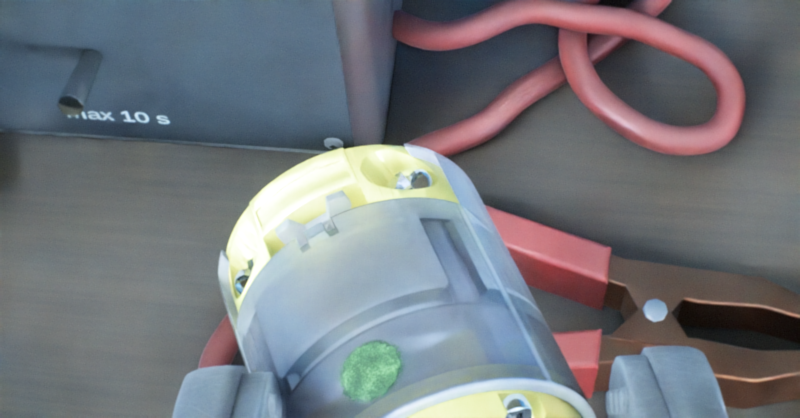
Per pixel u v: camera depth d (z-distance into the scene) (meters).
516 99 0.453
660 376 0.159
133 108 0.437
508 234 0.419
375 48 0.411
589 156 0.453
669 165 0.450
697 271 0.413
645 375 0.161
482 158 0.454
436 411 0.163
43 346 0.432
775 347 0.421
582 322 0.428
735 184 0.446
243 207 0.450
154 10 0.389
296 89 0.418
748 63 0.466
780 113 0.457
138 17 0.392
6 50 0.414
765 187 0.445
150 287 0.439
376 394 0.165
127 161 0.459
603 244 0.439
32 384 0.426
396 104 0.464
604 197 0.446
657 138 0.436
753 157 0.450
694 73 0.465
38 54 0.415
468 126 0.449
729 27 0.472
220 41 0.399
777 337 0.418
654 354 0.165
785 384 0.399
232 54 0.404
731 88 0.443
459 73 0.468
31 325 0.435
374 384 0.166
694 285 0.411
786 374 0.394
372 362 0.168
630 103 0.461
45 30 0.403
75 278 0.442
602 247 0.416
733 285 0.410
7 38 0.408
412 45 0.450
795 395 0.408
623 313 0.423
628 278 0.413
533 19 0.450
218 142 0.450
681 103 0.460
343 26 0.389
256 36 0.395
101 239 0.447
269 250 0.190
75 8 0.391
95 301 0.438
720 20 0.474
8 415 0.422
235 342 0.420
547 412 0.167
